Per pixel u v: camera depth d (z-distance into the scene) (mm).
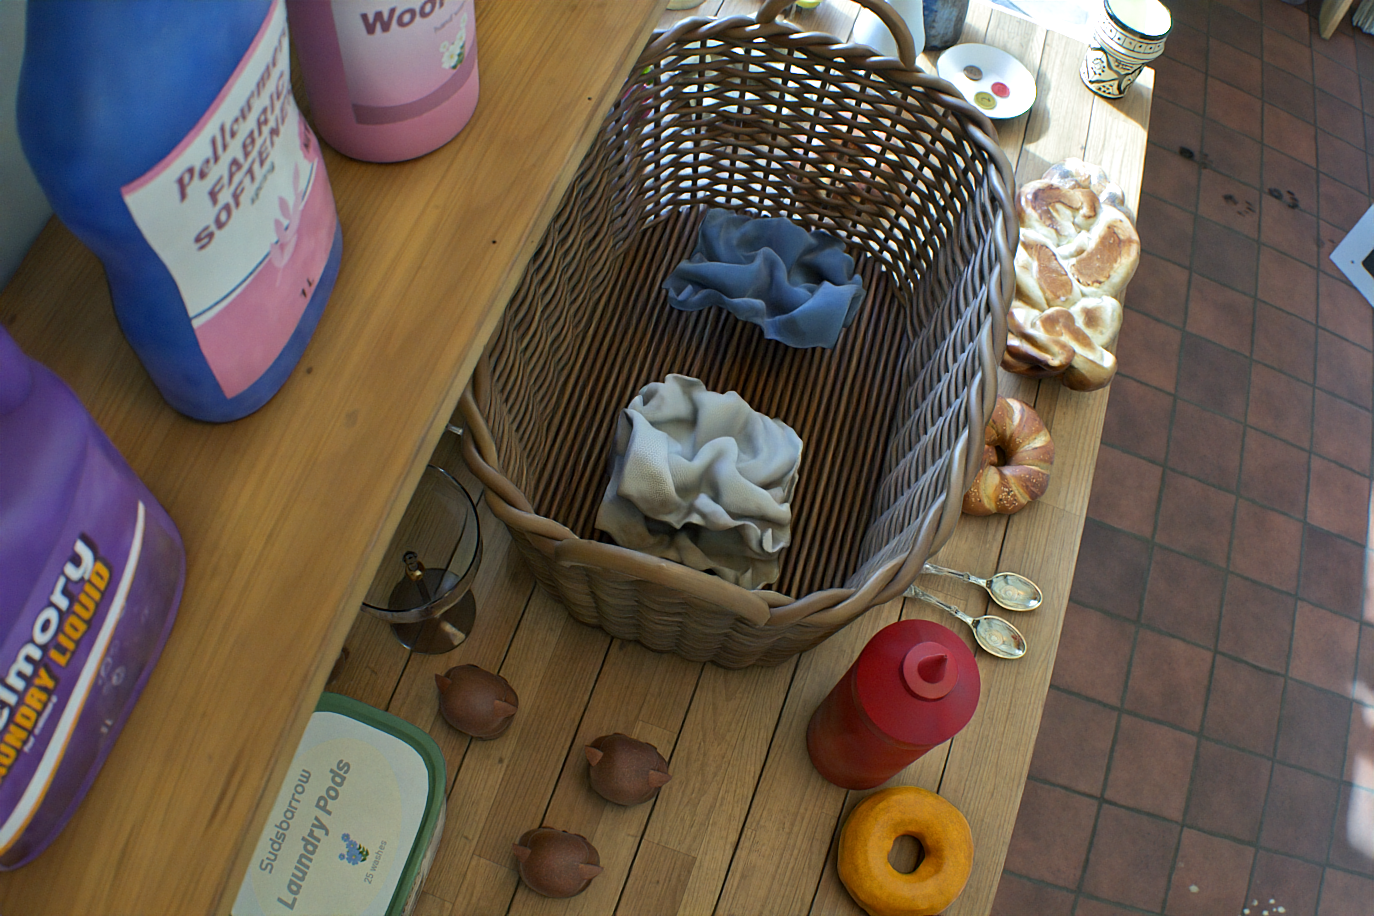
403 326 461
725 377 973
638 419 821
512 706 778
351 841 691
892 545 790
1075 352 946
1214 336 2186
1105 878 1718
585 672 865
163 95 288
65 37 261
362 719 725
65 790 346
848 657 890
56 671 317
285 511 423
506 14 541
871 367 988
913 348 978
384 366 453
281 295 407
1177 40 2563
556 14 543
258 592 408
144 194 305
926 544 695
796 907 805
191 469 426
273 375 428
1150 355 2147
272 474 428
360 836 693
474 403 706
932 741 680
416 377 452
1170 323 2185
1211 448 2074
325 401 444
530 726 843
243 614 404
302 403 442
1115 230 1010
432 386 451
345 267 470
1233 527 2008
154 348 378
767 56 896
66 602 312
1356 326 2250
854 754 756
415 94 457
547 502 908
